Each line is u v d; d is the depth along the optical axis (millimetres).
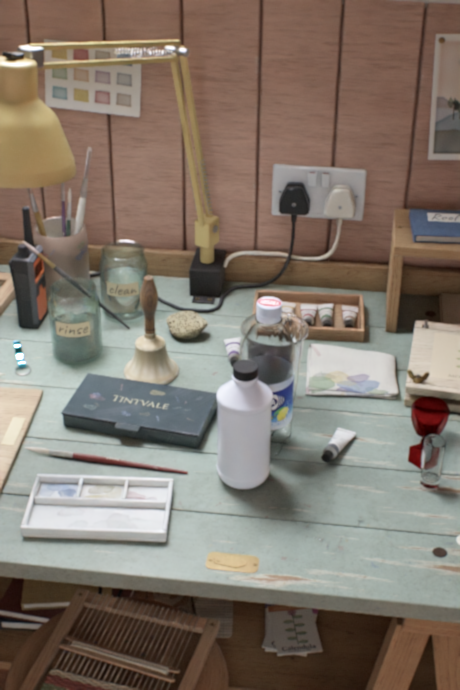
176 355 1691
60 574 1303
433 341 1662
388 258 1858
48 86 1775
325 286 1874
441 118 1716
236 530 1355
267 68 1714
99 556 1314
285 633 1914
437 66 1676
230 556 1315
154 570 1295
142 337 1623
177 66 1591
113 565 1301
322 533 1352
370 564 1307
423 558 1316
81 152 1831
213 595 1288
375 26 1658
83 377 1638
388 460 1476
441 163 1758
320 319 1779
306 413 1565
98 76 1755
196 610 1967
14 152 1281
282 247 1873
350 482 1436
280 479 1440
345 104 1728
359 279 1858
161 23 1698
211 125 1776
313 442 1508
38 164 1293
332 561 1310
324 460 1460
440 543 1339
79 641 1572
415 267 1842
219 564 1303
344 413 1566
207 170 1818
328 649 1896
